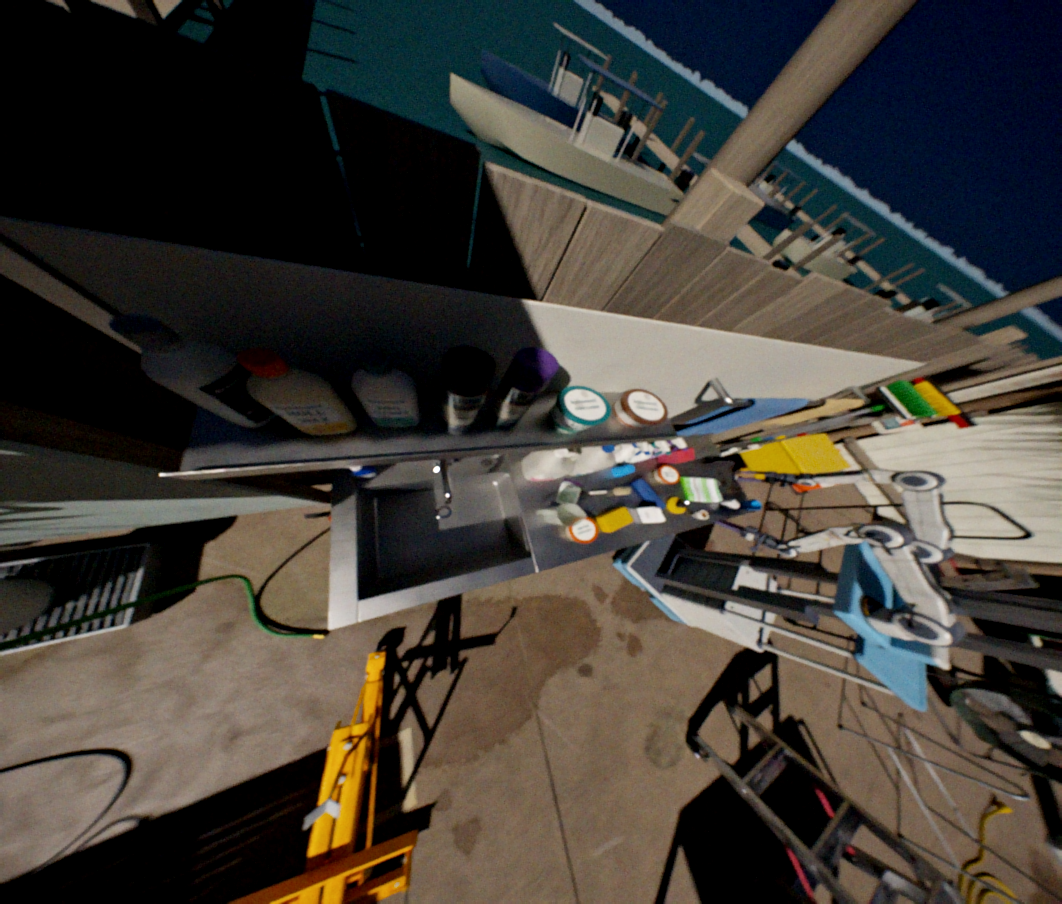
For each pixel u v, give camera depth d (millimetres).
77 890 847
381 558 1025
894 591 912
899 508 3241
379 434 420
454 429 442
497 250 382
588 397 508
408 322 321
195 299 249
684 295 541
